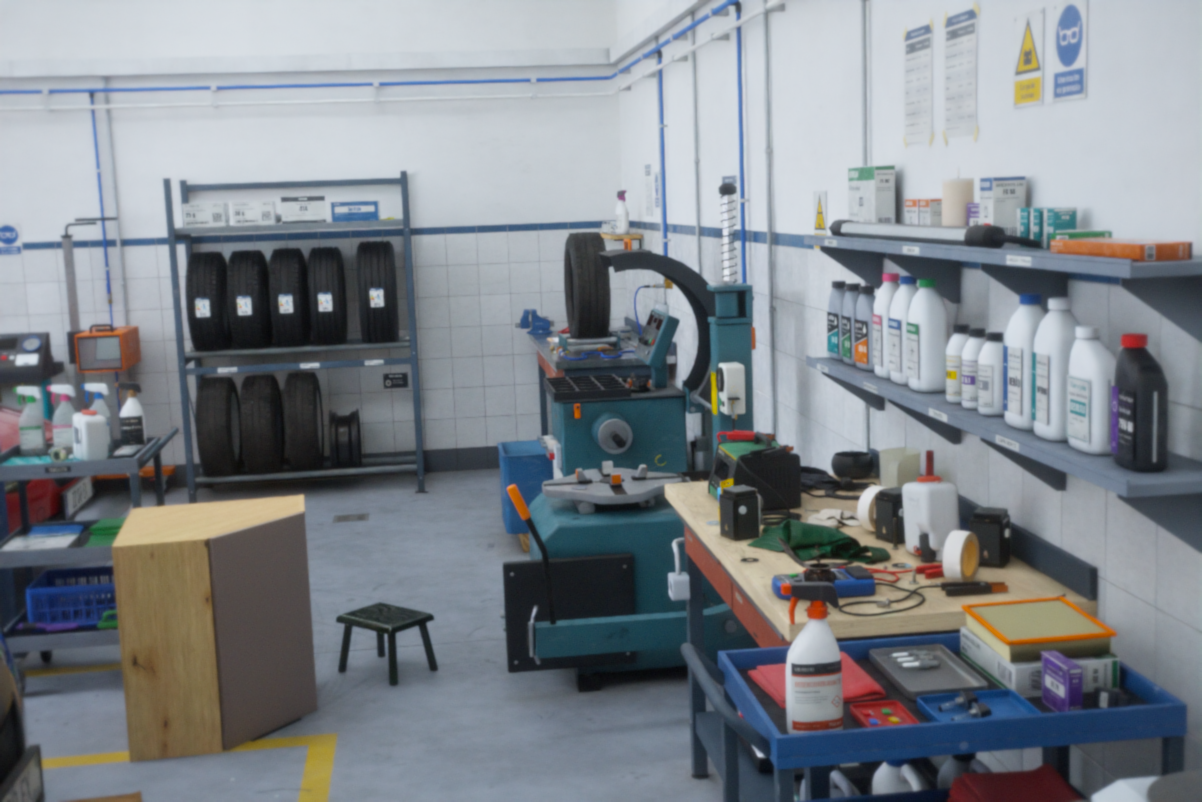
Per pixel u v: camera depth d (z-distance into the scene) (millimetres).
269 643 4871
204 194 9027
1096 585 2960
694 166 6795
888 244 3485
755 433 4040
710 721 4251
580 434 6556
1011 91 3250
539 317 9176
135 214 8989
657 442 6608
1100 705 2510
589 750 4620
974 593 3030
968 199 3364
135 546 4587
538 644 4707
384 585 6702
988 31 3360
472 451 9473
